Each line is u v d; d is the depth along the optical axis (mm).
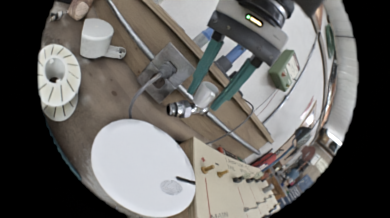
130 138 72
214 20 92
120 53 212
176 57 208
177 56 207
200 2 384
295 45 436
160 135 110
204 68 131
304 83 492
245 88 460
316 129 744
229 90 127
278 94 482
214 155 165
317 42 442
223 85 253
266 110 495
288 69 368
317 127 746
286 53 395
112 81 161
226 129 268
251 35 83
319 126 731
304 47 442
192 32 407
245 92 464
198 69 135
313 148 544
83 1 75
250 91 465
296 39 430
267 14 61
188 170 86
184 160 99
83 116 60
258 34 79
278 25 66
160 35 245
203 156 140
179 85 239
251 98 472
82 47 91
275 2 52
